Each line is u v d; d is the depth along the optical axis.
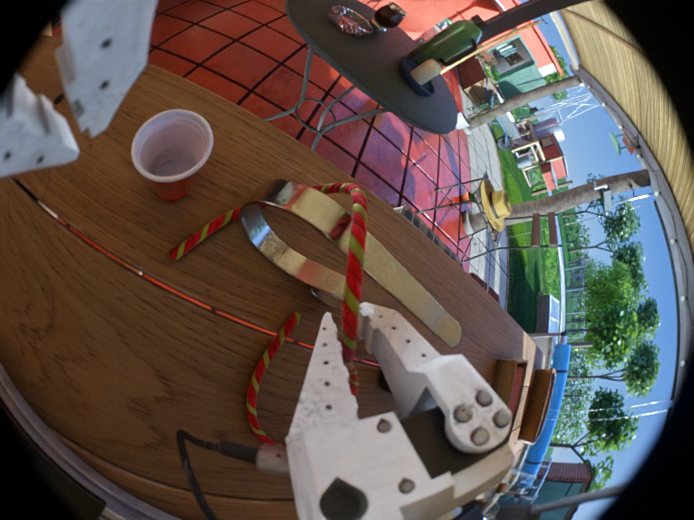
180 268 0.148
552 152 3.965
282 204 0.116
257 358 0.169
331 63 0.352
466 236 1.788
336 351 0.093
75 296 0.096
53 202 0.085
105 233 0.116
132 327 0.121
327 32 0.351
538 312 3.544
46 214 0.081
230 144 0.179
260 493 0.138
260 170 0.192
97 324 0.104
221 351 0.155
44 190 0.078
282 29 1.182
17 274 0.056
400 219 0.279
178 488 0.102
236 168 0.180
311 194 0.120
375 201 0.260
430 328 0.144
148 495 0.079
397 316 0.111
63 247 0.092
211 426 0.136
